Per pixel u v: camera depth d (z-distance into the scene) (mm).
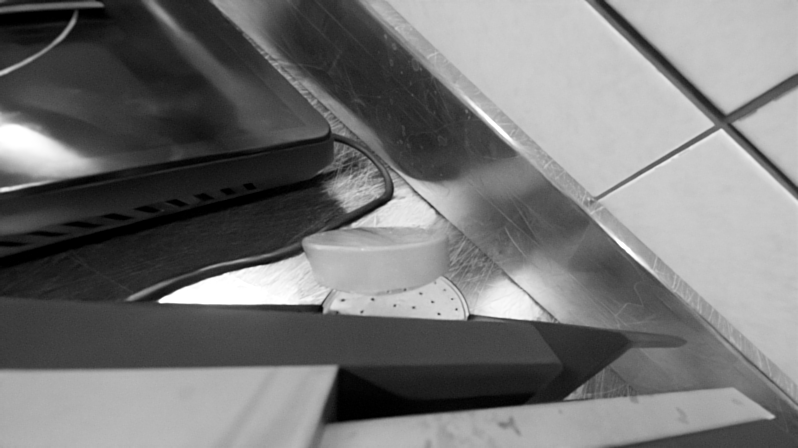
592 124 95
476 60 106
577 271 137
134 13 100
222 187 107
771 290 97
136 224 120
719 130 75
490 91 112
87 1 92
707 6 61
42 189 71
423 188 182
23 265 101
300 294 135
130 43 95
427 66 106
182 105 93
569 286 152
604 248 114
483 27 96
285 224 147
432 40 113
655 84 76
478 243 188
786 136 68
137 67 92
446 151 136
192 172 92
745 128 71
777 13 56
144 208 103
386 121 152
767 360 113
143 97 89
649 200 102
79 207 81
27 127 73
